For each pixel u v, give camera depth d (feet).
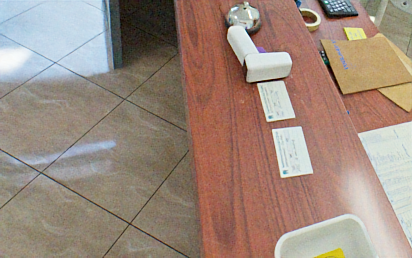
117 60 6.006
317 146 2.210
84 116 5.344
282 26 3.001
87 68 5.982
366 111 3.617
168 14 7.473
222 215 1.770
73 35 6.423
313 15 4.530
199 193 1.822
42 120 5.138
